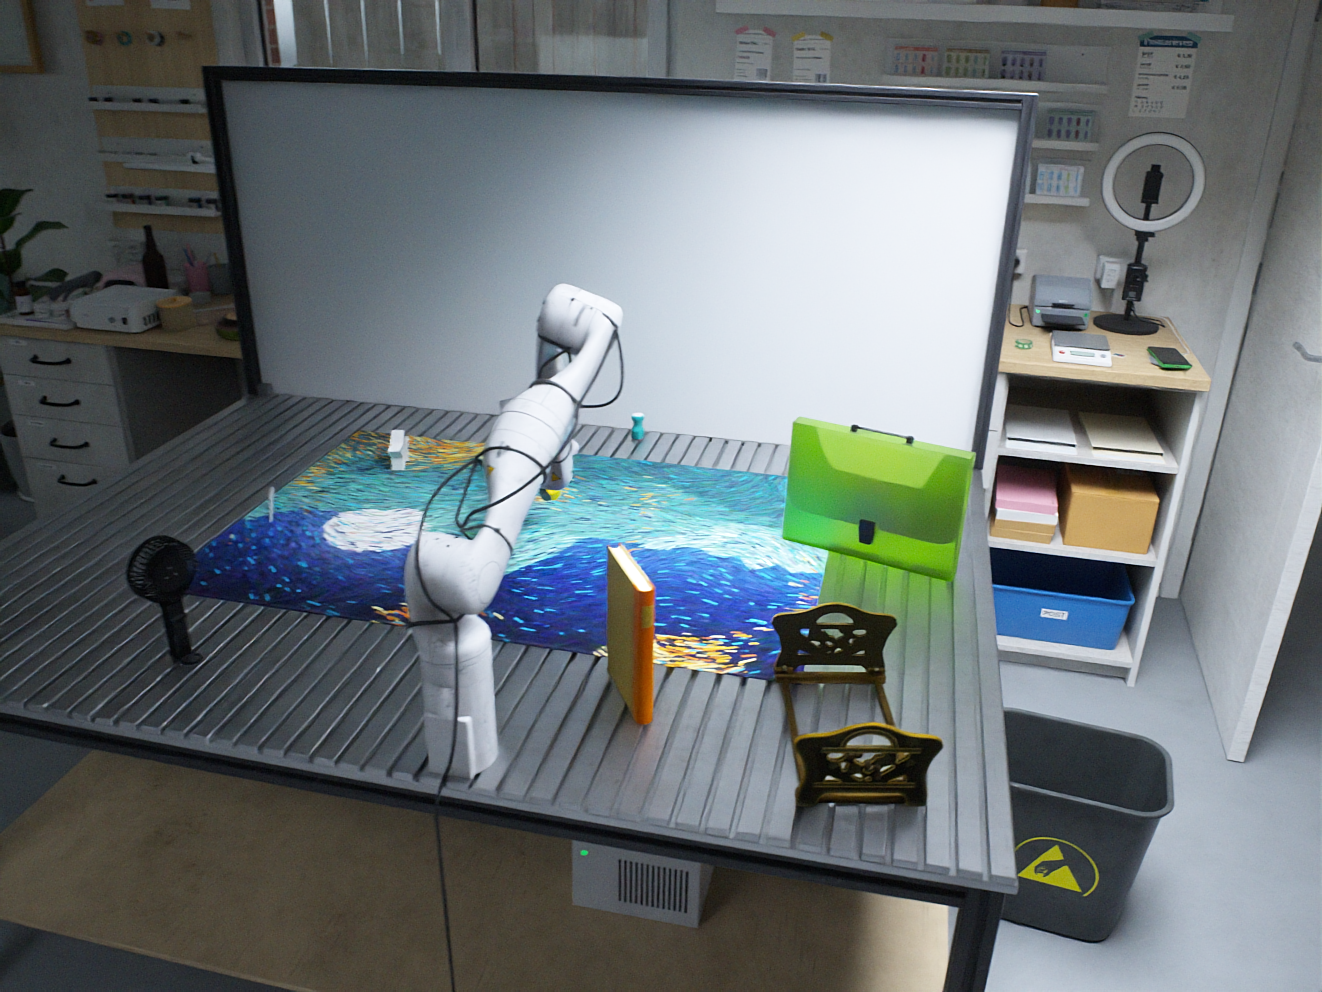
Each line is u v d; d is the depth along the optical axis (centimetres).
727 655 171.8
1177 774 268.3
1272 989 208.6
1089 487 290.0
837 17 303.6
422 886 199.2
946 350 235.1
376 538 205.8
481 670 139.3
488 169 241.4
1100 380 267.1
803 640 163.7
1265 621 257.8
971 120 215.0
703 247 237.9
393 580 191.4
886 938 190.2
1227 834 248.7
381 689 161.7
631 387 255.4
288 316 268.2
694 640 175.6
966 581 195.2
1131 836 203.3
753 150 227.0
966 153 217.8
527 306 252.9
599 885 192.5
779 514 218.7
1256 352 297.0
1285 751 277.0
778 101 221.8
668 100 226.6
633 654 152.4
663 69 325.0
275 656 169.0
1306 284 260.3
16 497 400.2
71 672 163.6
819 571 197.4
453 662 136.5
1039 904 218.7
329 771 147.4
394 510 216.9
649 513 218.0
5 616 177.6
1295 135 284.8
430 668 137.8
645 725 156.1
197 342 325.8
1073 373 268.1
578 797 140.9
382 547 202.5
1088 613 301.3
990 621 182.7
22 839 207.0
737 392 250.0
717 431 255.1
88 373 339.9
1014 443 287.8
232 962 182.2
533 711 157.6
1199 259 306.3
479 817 145.9
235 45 351.9
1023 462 340.1
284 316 268.5
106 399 342.4
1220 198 298.6
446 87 235.9
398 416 264.6
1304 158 274.3
